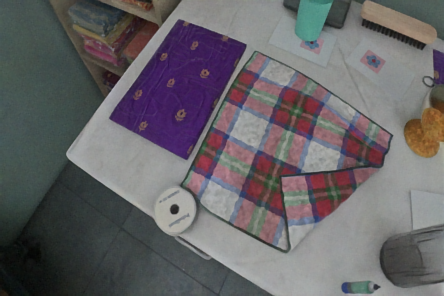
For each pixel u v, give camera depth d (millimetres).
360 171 481
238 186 491
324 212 453
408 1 637
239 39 648
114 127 554
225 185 492
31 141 1150
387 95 571
